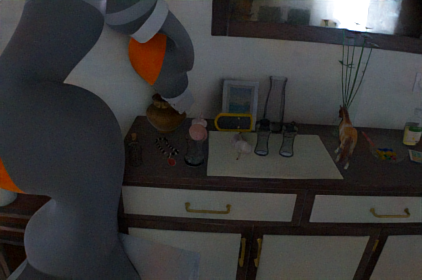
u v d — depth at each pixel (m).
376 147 1.207
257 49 1.270
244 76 1.321
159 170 1.023
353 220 1.063
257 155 1.119
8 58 0.449
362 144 1.225
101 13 0.522
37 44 0.457
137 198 1.050
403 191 0.989
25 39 0.453
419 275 1.188
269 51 1.272
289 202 1.036
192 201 1.047
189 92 0.998
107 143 0.465
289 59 1.282
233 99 1.273
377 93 1.326
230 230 1.100
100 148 0.455
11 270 1.343
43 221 0.523
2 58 0.454
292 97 1.352
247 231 1.100
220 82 1.337
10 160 0.419
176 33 0.786
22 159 0.418
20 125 0.415
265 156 1.115
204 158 1.096
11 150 0.415
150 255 0.775
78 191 0.459
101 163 0.461
